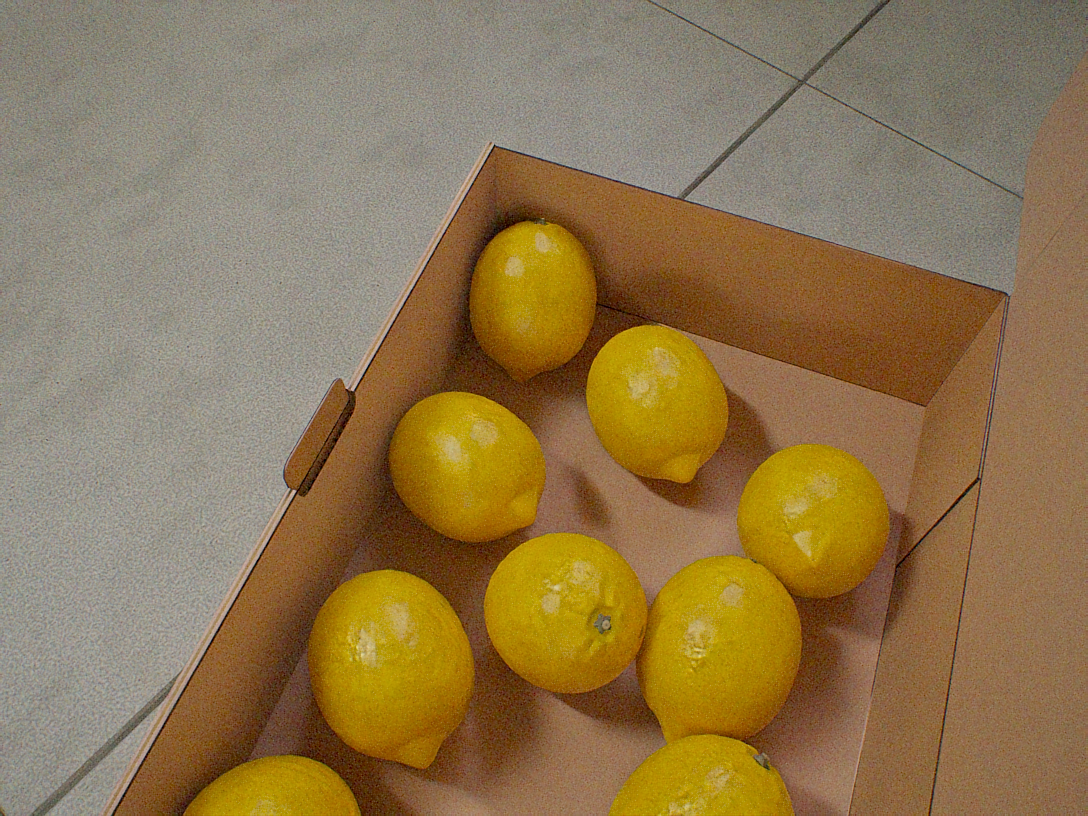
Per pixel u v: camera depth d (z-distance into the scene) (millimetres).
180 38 642
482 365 507
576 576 368
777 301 473
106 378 501
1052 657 256
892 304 446
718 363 510
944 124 611
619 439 436
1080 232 350
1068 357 320
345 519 422
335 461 388
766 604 376
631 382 432
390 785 398
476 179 446
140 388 498
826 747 408
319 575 413
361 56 635
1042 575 281
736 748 352
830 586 396
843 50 647
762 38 651
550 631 363
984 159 595
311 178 577
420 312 430
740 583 379
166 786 332
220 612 334
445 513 411
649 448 430
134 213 560
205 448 480
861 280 440
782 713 415
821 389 503
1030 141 604
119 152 586
